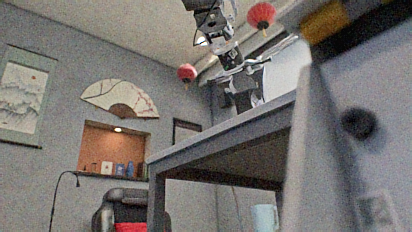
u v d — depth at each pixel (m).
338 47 0.121
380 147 0.085
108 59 3.334
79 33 3.204
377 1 0.097
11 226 2.147
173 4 2.906
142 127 3.290
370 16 0.103
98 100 3.040
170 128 3.554
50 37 2.951
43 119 2.614
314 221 0.071
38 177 2.408
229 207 3.396
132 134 3.349
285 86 1.268
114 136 3.191
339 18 0.095
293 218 0.067
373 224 0.080
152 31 3.277
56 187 2.300
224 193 3.528
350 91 0.097
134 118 3.265
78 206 2.539
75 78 2.976
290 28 0.110
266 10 2.480
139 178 3.000
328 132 0.095
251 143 0.518
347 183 0.090
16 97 2.515
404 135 0.080
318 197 0.076
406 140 0.079
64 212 2.442
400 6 0.095
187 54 3.704
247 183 0.980
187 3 0.492
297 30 0.112
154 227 0.695
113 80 3.250
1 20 2.668
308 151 0.081
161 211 0.723
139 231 1.971
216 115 4.076
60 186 2.501
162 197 0.739
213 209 3.531
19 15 2.803
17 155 2.359
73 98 2.882
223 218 3.433
